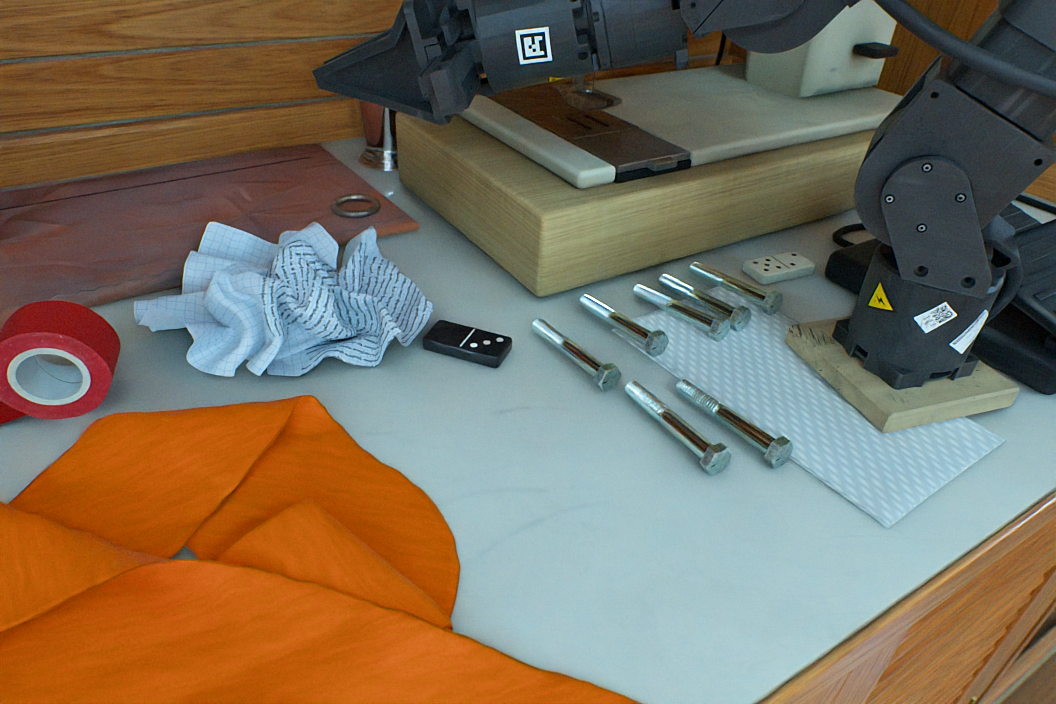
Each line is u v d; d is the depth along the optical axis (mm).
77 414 350
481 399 377
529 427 361
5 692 234
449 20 360
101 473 314
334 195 564
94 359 337
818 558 302
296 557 272
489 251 494
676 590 285
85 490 308
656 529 310
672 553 300
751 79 650
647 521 314
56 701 232
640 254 485
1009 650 766
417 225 533
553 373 399
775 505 325
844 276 491
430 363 401
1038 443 370
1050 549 577
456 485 326
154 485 310
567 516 314
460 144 514
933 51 726
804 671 259
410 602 259
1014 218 460
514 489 325
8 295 423
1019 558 528
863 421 374
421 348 413
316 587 262
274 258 391
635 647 263
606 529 309
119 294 434
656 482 334
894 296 362
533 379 394
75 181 562
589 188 458
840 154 549
